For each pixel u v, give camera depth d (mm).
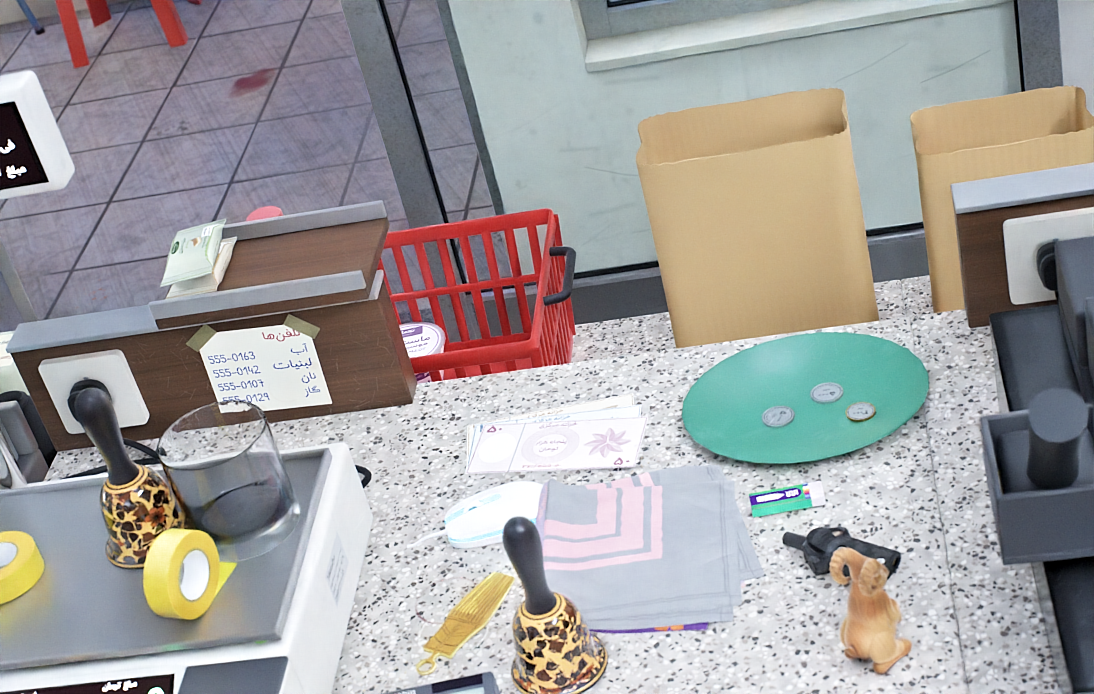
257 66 4843
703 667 1352
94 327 1714
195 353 1709
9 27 5517
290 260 1713
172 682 1325
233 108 4645
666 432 1601
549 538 1485
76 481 1528
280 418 1746
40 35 5402
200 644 1322
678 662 1362
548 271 1961
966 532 1410
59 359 1721
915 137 1877
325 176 4207
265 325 1685
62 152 1373
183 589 1359
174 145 4538
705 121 1932
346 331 1681
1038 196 1541
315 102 4565
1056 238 1558
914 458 1497
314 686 1358
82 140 4692
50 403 1757
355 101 4516
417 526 1568
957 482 1461
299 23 5032
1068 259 1359
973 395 1549
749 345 1683
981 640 1312
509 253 2078
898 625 1343
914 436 1521
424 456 1651
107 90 4932
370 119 4414
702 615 1392
